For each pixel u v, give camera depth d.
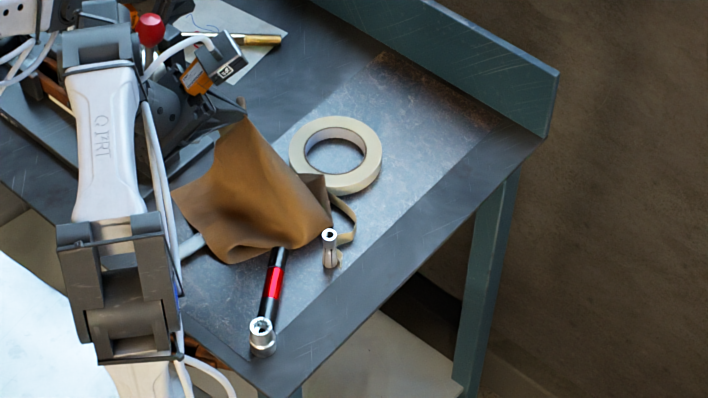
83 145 1.007
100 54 1.073
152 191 1.448
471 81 1.550
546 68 1.438
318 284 1.378
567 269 1.947
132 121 1.069
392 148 1.510
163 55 1.122
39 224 2.239
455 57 1.541
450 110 1.553
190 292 1.369
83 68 1.056
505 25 1.668
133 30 1.510
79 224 0.952
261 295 1.367
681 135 1.560
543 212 1.892
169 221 1.085
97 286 0.965
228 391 1.106
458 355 1.961
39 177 1.477
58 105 1.537
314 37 1.639
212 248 1.396
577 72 1.626
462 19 1.491
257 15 1.667
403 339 2.085
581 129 1.698
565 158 1.766
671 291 1.789
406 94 1.571
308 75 1.592
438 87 1.579
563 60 1.631
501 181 1.479
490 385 2.283
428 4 1.510
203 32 1.609
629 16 1.489
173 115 1.213
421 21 1.541
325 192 1.434
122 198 0.972
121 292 0.986
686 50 1.457
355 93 1.571
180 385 1.376
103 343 0.996
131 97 1.063
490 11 1.671
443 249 2.181
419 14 1.535
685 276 1.742
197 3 1.682
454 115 1.547
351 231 1.427
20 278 1.469
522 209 1.927
